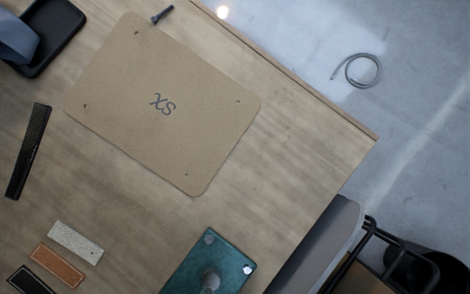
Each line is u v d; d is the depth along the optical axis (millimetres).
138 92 520
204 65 521
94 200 520
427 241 1415
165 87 520
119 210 520
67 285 515
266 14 1435
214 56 525
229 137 518
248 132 522
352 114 1426
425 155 1422
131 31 522
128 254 518
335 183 521
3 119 523
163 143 518
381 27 1434
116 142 518
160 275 518
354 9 1435
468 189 1419
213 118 519
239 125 519
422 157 1422
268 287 607
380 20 1434
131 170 521
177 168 517
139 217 520
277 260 518
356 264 771
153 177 521
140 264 518
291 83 524
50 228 519
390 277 1411
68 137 522
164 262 518
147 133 518
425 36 1433
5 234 519
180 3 527
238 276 502
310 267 493
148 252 518
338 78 1429
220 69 525
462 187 1419
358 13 1435
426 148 1423
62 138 522
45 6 524
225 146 518
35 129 520
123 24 522
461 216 1417
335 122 523
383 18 1434
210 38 526
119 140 518
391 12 1435
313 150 522
